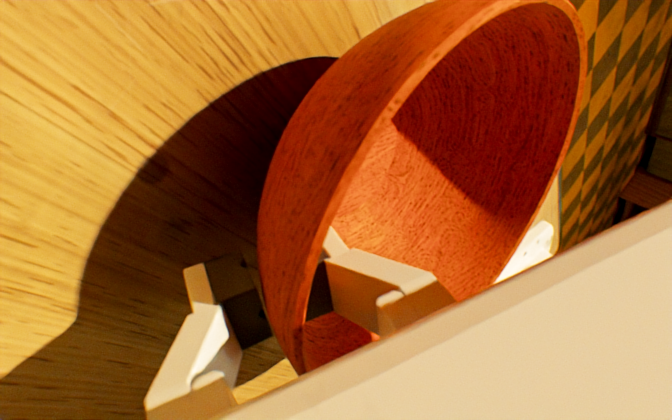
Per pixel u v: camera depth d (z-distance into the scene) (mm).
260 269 98
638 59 3025
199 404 72
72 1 81
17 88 81
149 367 140
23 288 100
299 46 120
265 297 97
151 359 138
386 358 66
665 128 4233
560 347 63
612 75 2802
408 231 173
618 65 2787
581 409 56
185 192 117
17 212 91
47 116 87
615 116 3344
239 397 185
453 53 131
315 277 100
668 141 4363
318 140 80
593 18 2155
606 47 2478
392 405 59
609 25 2346
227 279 97
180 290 133
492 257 168
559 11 100
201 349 82
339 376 65
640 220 83
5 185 87
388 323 81
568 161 3055
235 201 131
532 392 58
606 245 78
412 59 75
